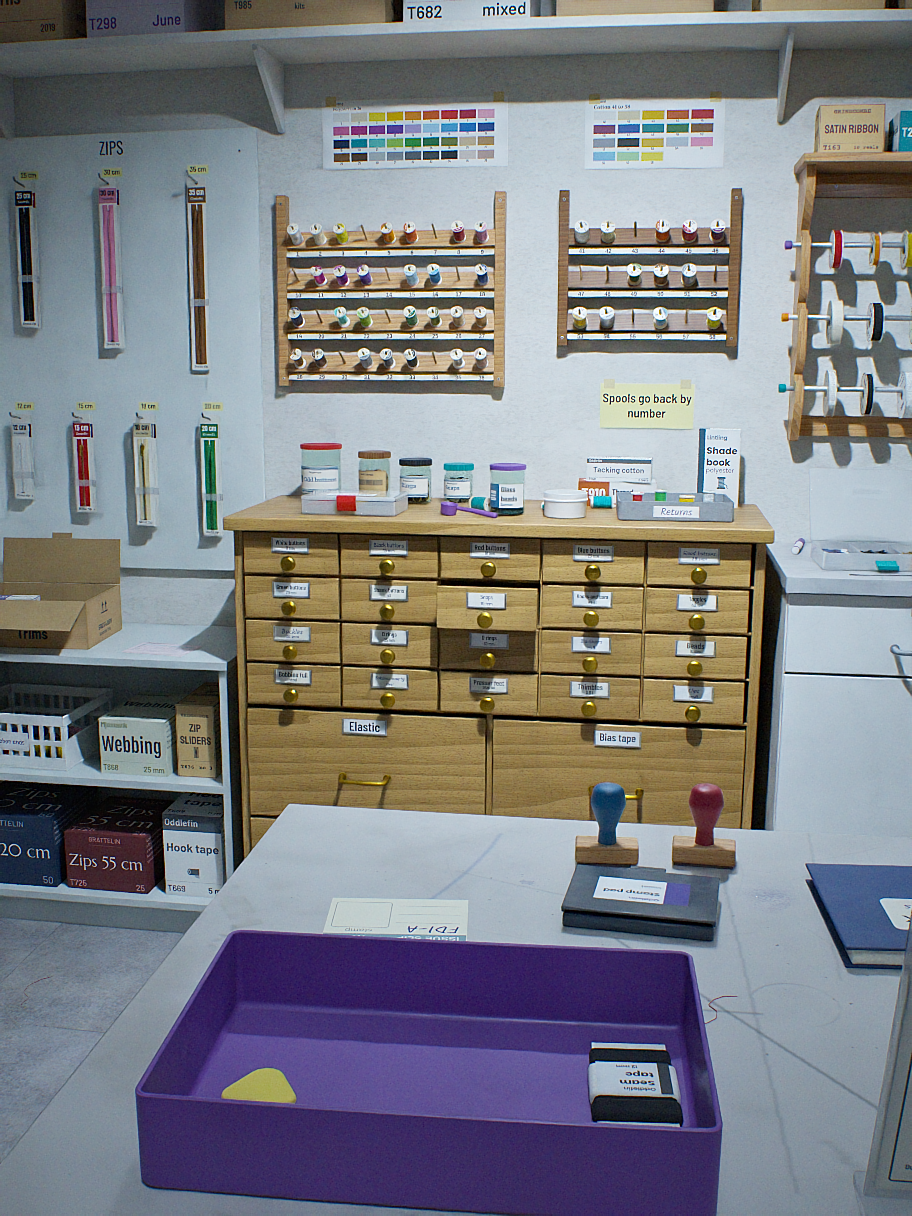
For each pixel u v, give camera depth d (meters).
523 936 0.921
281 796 2.733
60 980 2.704
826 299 2.751
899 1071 0.579
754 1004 0.822
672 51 2.692
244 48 2.675
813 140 2.690
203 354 2.958
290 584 2.634
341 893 0.995
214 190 2.893
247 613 2.663
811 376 2.788
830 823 2.507
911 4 2.403
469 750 2.645
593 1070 0.723
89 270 2.976
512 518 2.589
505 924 0.941
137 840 2.911
